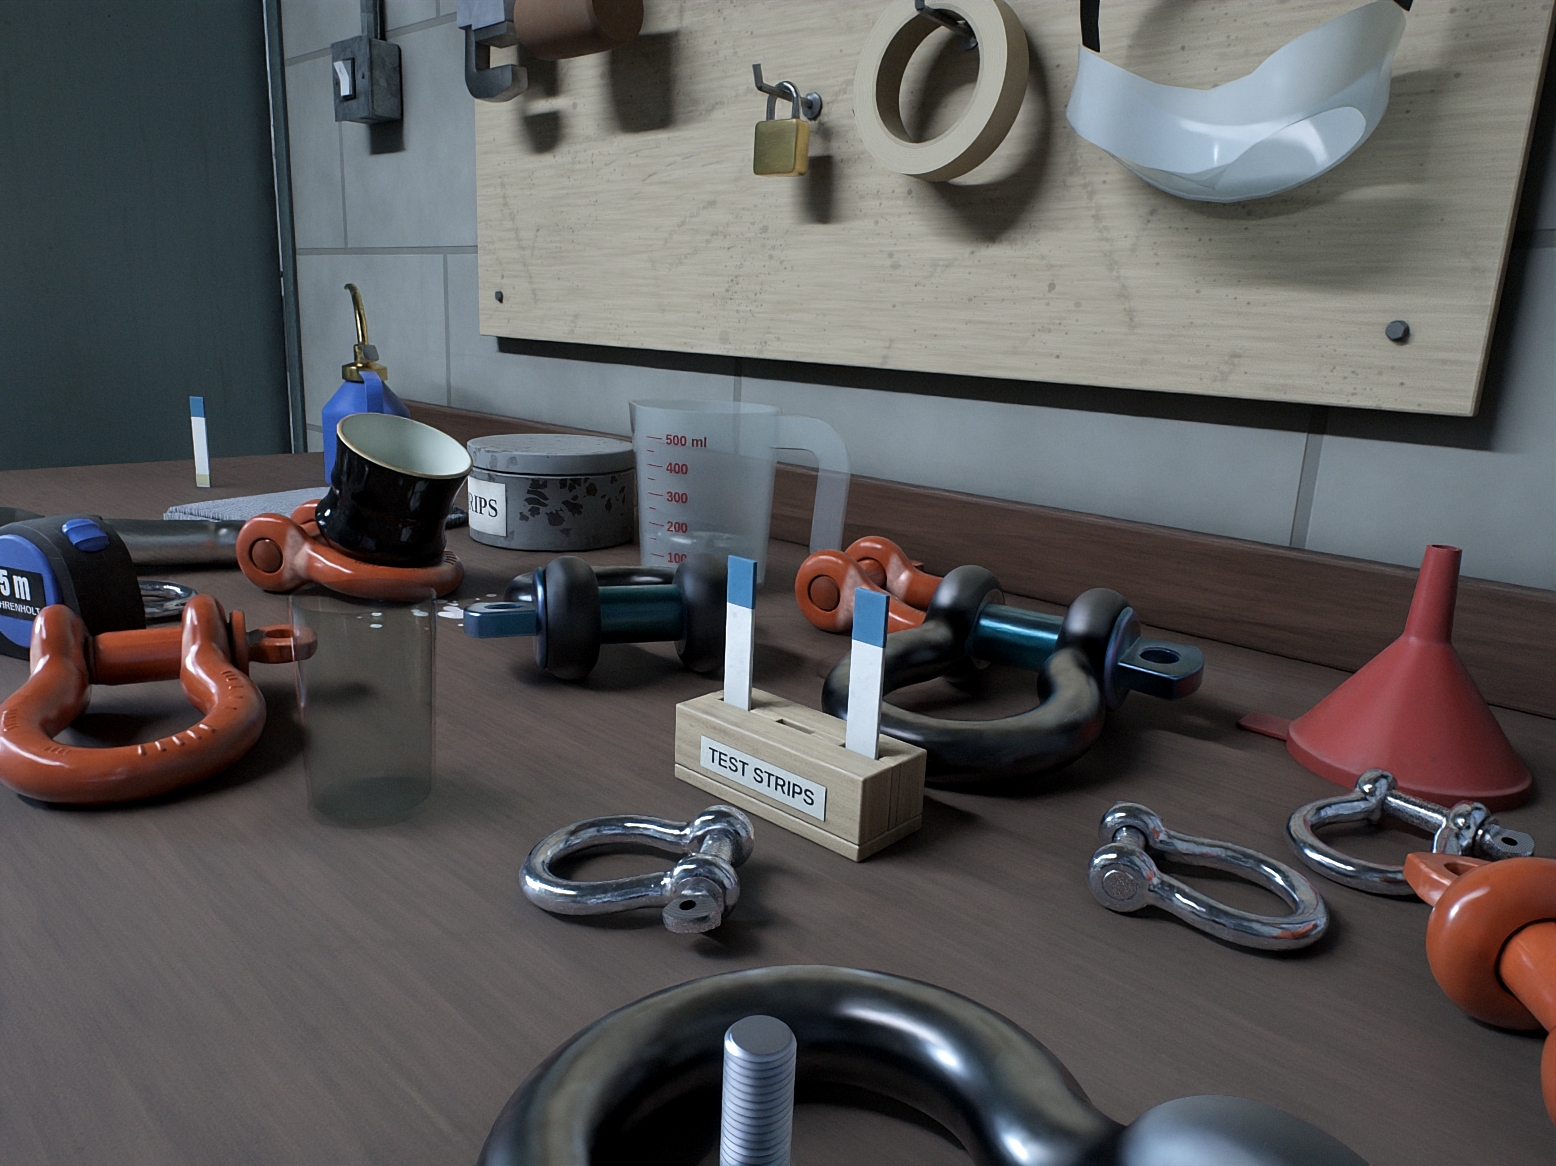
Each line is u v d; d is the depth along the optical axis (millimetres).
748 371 872
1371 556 579
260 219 1378
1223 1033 273
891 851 359
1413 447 558
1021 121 658
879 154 676
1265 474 611
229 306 1366
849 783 347
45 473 993
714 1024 233
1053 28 636
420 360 1215
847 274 765
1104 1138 183
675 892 303
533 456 752
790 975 244
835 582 591
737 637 397
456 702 474
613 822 347
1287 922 307
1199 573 624
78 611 477
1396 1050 270
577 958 292
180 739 373
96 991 269
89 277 1234
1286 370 576
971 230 692
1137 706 510
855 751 366
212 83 1303
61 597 478
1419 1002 290
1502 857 354
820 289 783
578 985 280
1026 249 668
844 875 342
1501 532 538
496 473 762
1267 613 601
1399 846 380
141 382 1298
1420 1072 262
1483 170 504
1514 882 267
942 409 751
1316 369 566
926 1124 237
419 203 1169
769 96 747
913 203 719
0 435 1192
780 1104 174
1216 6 573
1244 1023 277
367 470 594
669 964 291
